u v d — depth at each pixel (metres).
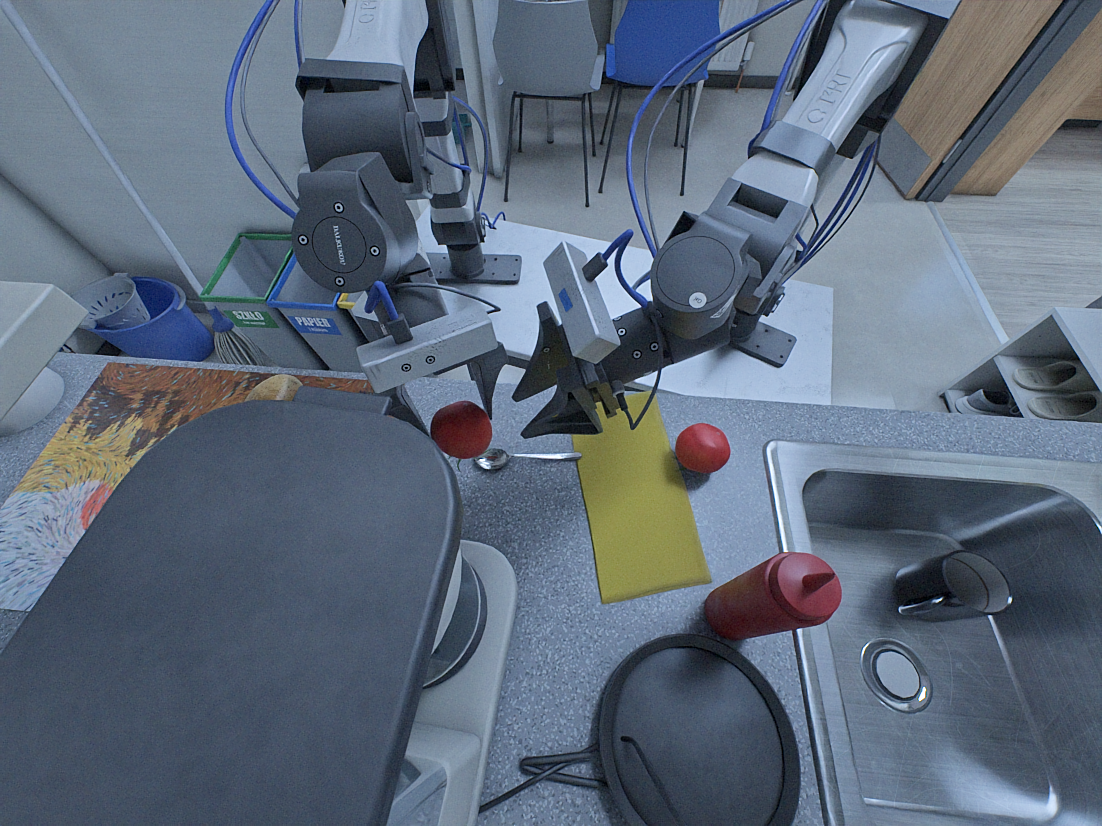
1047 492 0.549
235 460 0.222
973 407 1.548
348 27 0.345
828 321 0.764
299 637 0.181
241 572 0.194
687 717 0.418
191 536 0.203
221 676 0.174
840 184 2.344
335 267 0.273
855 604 0.637
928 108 2.098
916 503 0.612
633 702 0.425
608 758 0.400
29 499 0.552
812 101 0.348
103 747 0.163
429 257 0.846
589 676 0.450
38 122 1.269
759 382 0.703
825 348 0.735
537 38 1.709
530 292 0.809
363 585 0.191
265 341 1.567
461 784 0.310
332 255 0.270
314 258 0.270
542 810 0.398
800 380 0.704
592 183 2.379
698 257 0.285
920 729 0.562
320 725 0.166
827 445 0.572
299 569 0.195
